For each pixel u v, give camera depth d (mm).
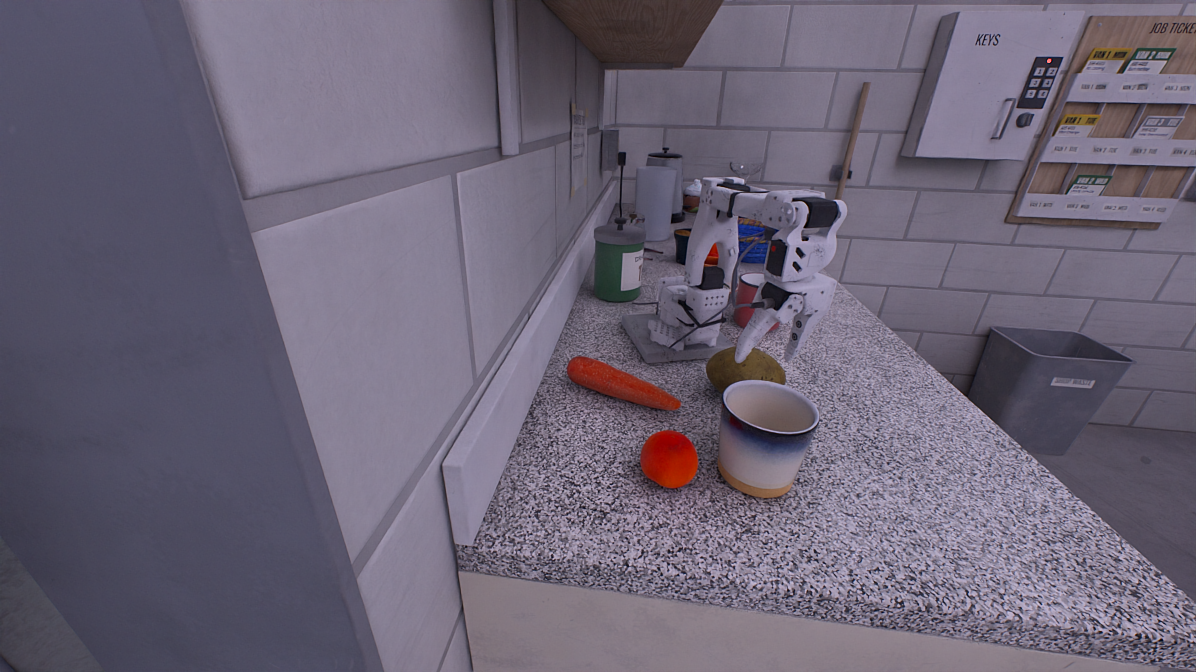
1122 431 2002
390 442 279
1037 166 1623
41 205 157
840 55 1589
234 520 219
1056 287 1821
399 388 285
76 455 213
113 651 295
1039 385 1715
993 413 1856
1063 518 423
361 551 259
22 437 213
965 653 359
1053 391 1719
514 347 520
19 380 196
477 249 402
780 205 428
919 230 1798
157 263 161
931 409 580
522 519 410
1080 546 396
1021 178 1676
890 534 403
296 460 195
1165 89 1482
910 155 1627
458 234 362
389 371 272
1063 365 1666
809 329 484
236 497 211
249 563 232
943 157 1592
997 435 534
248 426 190
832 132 1693
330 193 212
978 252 1803
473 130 371
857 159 1719
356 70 221
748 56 1625
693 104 1713
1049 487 459
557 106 696
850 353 714
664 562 373
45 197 155
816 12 1546
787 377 644
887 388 623
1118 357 1692
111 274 165
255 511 213
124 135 142
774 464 413
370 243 244
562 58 707
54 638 320
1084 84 1504
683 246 1100
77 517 235
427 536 341
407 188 279
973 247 1797
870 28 1546
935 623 350
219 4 150
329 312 216
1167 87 1479
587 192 1128
